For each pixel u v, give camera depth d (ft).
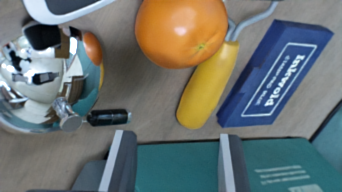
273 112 1.765
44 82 1.006
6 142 1.263
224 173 0.649
